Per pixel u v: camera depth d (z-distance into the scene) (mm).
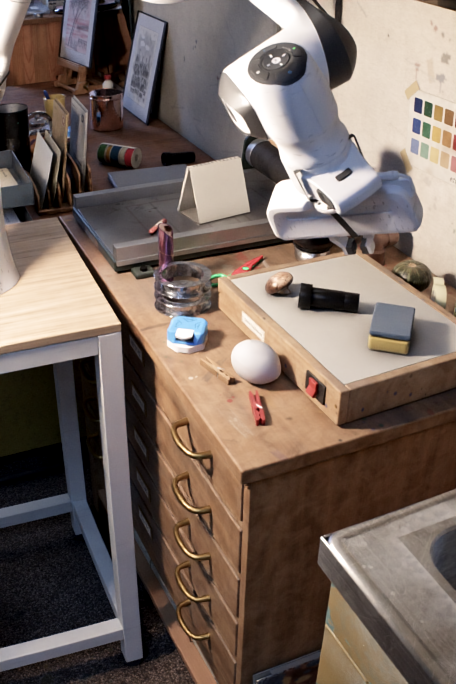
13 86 3212
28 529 2138
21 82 3269
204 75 2407
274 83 887
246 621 1265
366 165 958
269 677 1338
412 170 1591
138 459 1651
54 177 2056
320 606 1331
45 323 1324
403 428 1177
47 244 1583
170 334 1325
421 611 802
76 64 3039
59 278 1460
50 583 1978
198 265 1460
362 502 1239
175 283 1400
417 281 1465
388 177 991
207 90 2410
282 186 1083
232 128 2307
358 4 1626
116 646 1819
